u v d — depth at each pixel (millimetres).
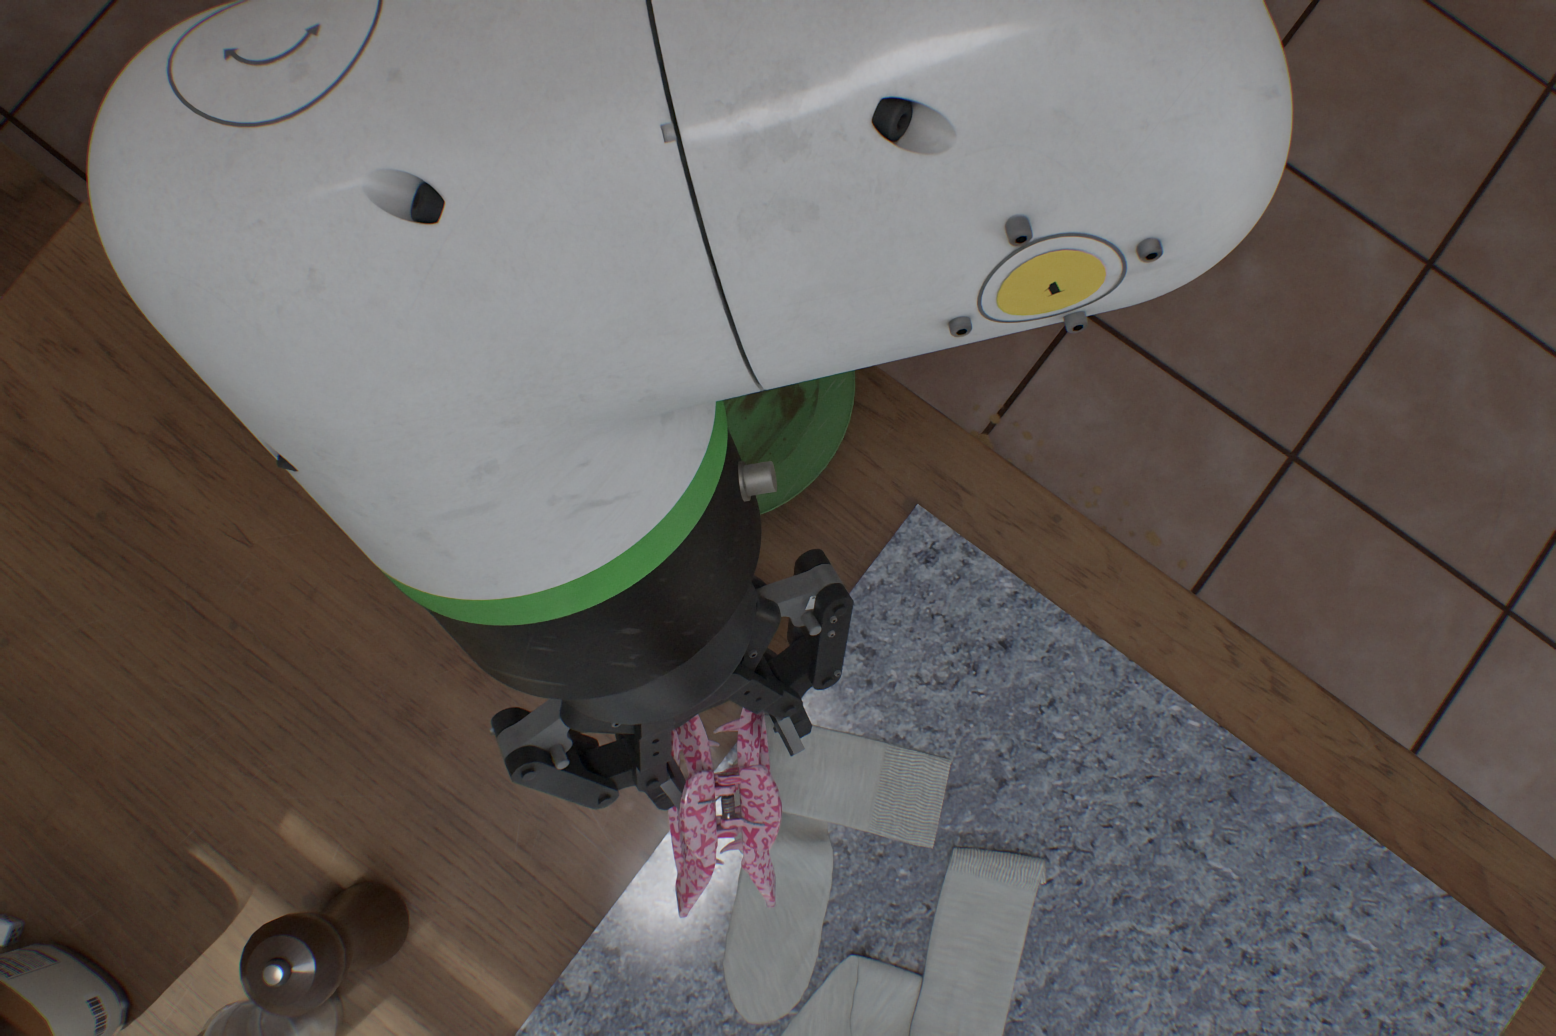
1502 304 1676
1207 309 1675
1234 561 1621
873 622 857
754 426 873
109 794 841
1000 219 232
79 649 856
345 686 852
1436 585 1616
